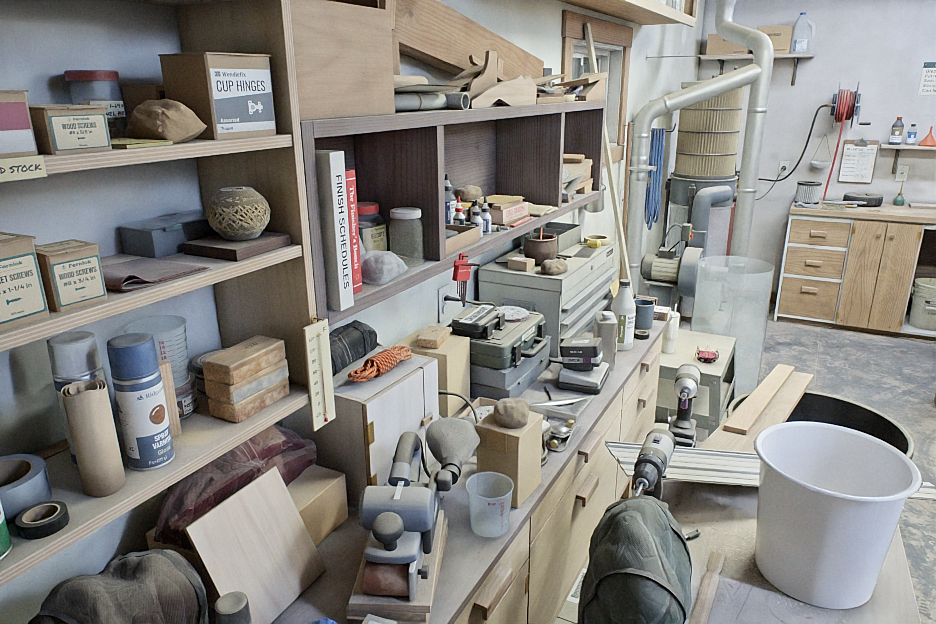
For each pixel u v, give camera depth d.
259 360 1.157
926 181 4.914
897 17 4.719
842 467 1.368
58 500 0.926
